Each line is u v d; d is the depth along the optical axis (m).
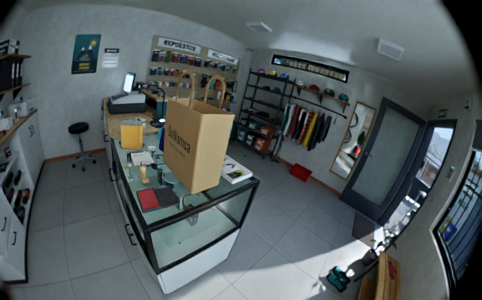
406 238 0.881
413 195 3.101
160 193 0.577
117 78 1.904
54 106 1.303
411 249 0.684
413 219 0.919
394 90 1.567
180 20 2.056
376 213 1.980
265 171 2.937
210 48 2.737
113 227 1.189
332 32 1.300
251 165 3.032
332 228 1.811
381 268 0.732
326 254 1.402
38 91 0.992
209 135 0.550
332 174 2.724
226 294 0.947
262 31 2.069
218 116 0.538
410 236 0.822
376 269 1.104
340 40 1.392
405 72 1.006
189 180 0.619
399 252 0.869
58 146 1.557
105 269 0.807
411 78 0.998
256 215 1.862
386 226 1.892
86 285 0.601
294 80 2.938
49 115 1.281
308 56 2.595
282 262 1.296
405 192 1.555
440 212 0.469
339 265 1.249
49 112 1.266
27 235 0.523
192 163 0.580
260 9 1.386
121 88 2.030
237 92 3.859
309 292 0.985
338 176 2.637
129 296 0.708
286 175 2.973
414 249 0.635
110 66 1.726
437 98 0.757
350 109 2.278
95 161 1.882
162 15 1.810
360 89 2.052
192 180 0.599
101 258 0.870
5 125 0.420
